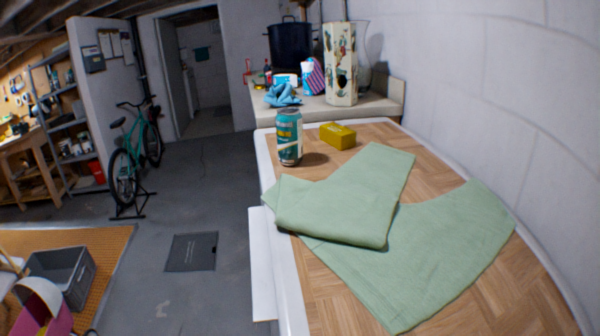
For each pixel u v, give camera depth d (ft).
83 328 3.641
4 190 8.179
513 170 0.977
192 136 11.725
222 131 11.627
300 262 1.092
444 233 0.966
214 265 4.819
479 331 0.503
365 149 1.898
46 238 6.221
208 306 4.002
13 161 8.938
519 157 0.901
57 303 2.729
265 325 3.534
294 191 1.514
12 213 8.064
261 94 3.786
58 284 4.566
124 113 8.552
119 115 8.160
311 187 1.490
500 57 0.926
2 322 3.456
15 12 2.968
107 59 7.183
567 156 0.402
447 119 1.786
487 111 1.213
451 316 0.624
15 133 5.816
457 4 1.224
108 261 5.202
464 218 0.992
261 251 1.285
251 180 7.417
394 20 2.329
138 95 9.879
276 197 1.544
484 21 0.979
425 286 0.777
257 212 1.577
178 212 6.580
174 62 11.710
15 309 3.847
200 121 13.739
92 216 7.012
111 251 5.497
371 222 1.152
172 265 4.960
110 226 6.396
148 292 4.388
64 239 6.099
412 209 1.184
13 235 6.541
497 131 1.126
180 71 12.805
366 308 0.808
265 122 2.760
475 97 1.333
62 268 4.994
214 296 4.171
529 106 0.731
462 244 0.863
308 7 5.641
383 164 1.651
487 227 0.867
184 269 4.827
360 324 0.761
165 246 5.488
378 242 1.004
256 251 1.291
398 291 0.809
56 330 2.594
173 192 7.528
